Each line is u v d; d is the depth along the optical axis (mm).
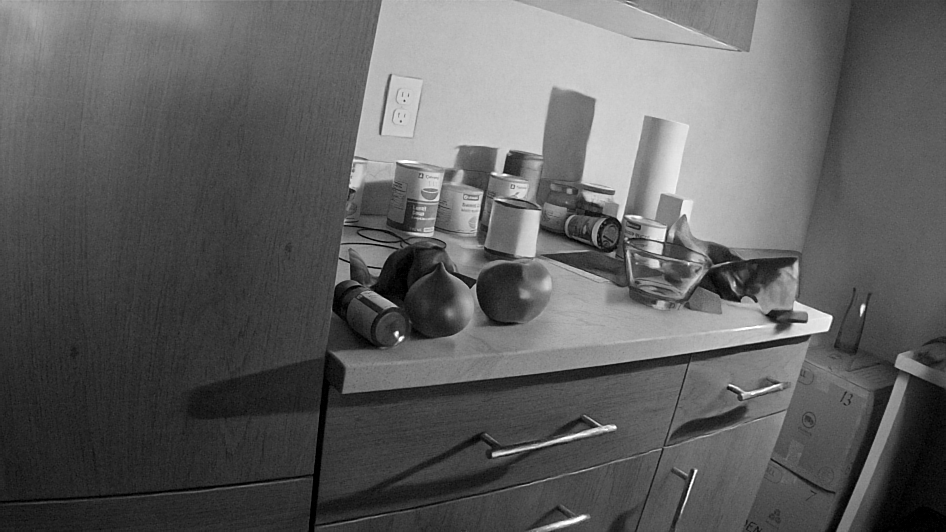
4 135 434
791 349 1224
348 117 603
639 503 1065
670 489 1110
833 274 2295
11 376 482
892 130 2103
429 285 743
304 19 552
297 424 661
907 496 2011
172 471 593
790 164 2193
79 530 548
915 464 2001
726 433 1166
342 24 573
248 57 534
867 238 2189
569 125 1582
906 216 2070
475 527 855
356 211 1216
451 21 1331
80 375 520
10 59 421
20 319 477
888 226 2125
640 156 1464
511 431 838
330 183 612
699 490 1174
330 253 632
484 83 1418
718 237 2050
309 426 670
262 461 649
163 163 519
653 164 1443
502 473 852
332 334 711
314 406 667
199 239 555
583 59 1550
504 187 1325
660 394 1002
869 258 2183
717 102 1873
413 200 1215
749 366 1141
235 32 521
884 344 2128
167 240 538
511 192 1326
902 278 2082
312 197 605
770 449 1306
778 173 2161
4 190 445
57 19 434
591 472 961
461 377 729
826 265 2318
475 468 822
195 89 517
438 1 1301
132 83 485
